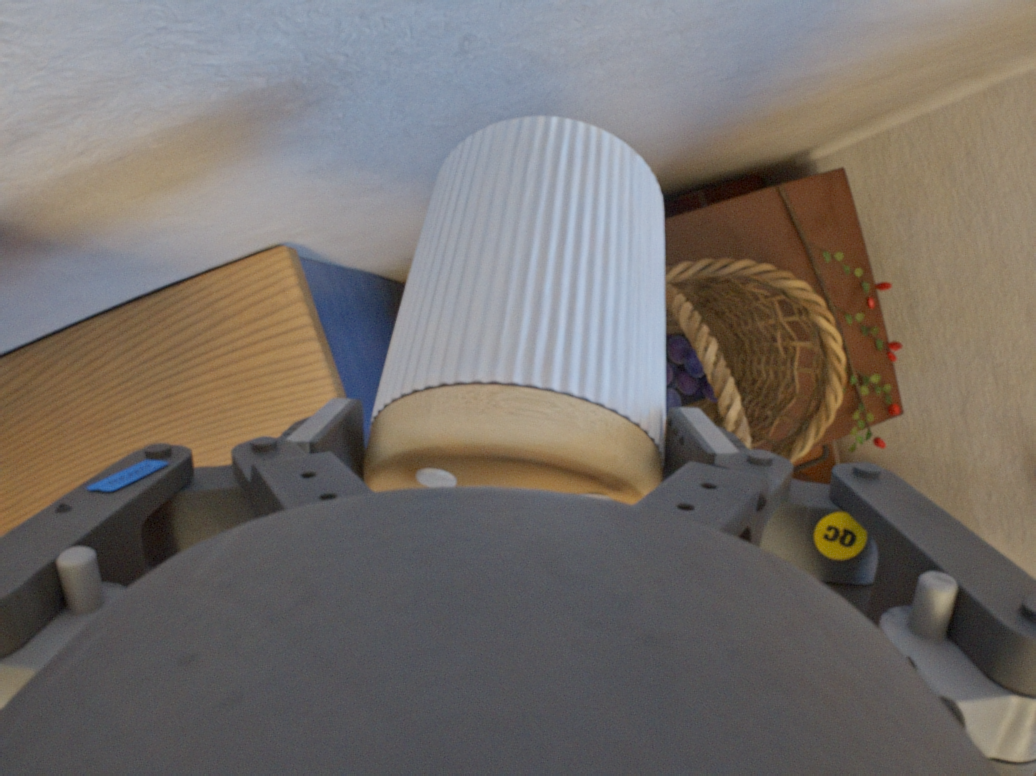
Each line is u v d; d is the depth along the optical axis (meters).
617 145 0.185
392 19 0.193
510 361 0.140
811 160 1.139
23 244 0.261
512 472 0.139
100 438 0.486
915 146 0.850
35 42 0.129
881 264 1.037
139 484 0.098
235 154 0.265
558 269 0.153
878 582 0.094
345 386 0.571
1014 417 0.819
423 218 0.609
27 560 0.072
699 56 0.339
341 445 0.143
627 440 0.141
